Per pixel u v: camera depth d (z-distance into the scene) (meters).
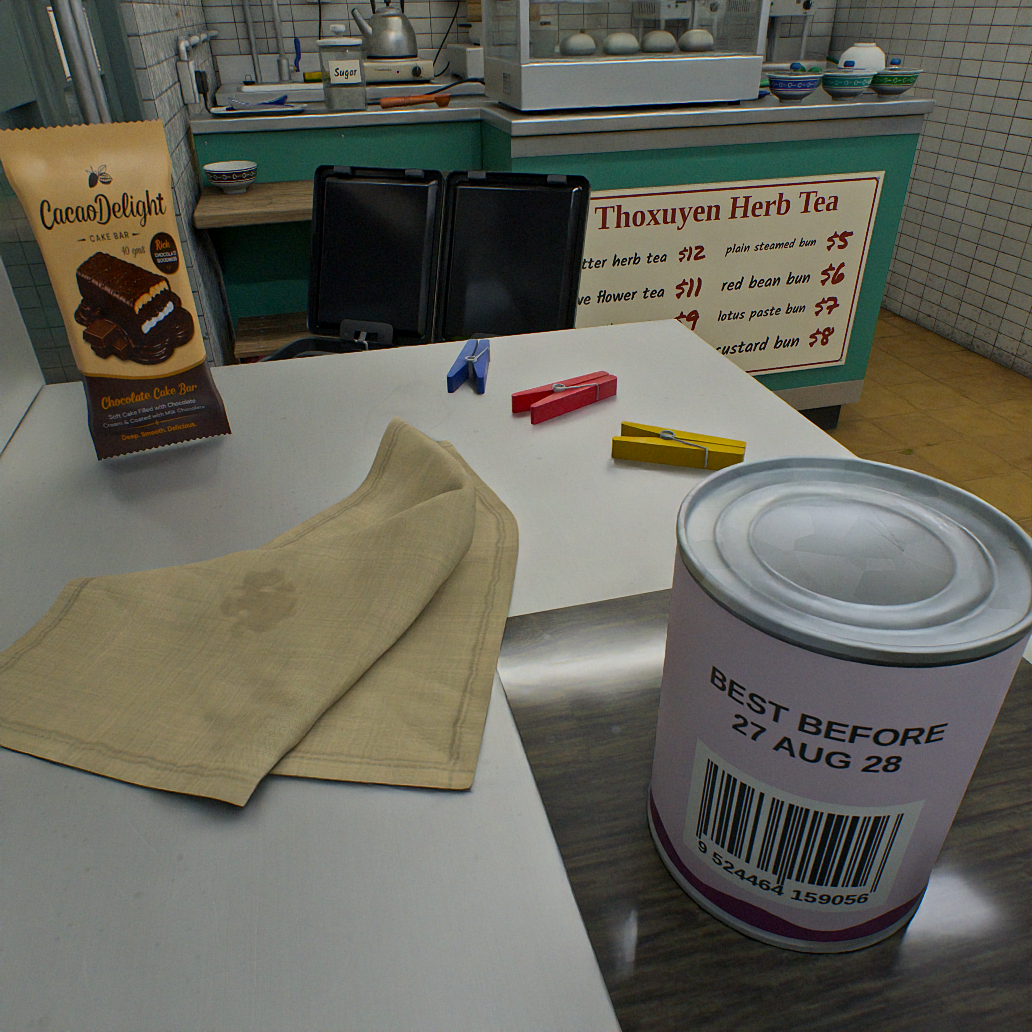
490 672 0.318
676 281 1.989
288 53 2.958
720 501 0.221
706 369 0.580
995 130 2.684
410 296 1.549
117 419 0.465
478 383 0.548
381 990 0.218
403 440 0.438
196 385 0.473
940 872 0.243
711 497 0.223
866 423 2.438
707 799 0.214
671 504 0.425
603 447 0.481
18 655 0.332
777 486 0.227
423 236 1.522
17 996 0.218
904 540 0.204
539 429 0.503
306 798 0.271
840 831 0.195
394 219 1.535
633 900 0.237
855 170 1.963
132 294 0.435
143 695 0.309
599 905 0.236
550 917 0.234
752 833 0.207
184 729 0.295
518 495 0.436
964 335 2.944
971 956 0.221
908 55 3.005
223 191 1.814
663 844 0.245
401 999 0.215
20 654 0.333
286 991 0.218
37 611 0.359
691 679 0.205
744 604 0.177
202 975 0.222
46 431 0.514
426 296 1.546
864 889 0.208
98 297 0.430
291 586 0.350
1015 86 2.586
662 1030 0.207
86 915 0.237
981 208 2.786
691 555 0.193
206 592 0.350
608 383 0.537
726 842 0.215
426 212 1.513
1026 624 0.170
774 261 2.027
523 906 0.237
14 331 0.536
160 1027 0.211
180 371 0.466
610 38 1.788
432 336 1.558
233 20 2.866
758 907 0.219
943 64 2.853
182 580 0.355
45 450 0.491
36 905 0.240
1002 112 2.648
